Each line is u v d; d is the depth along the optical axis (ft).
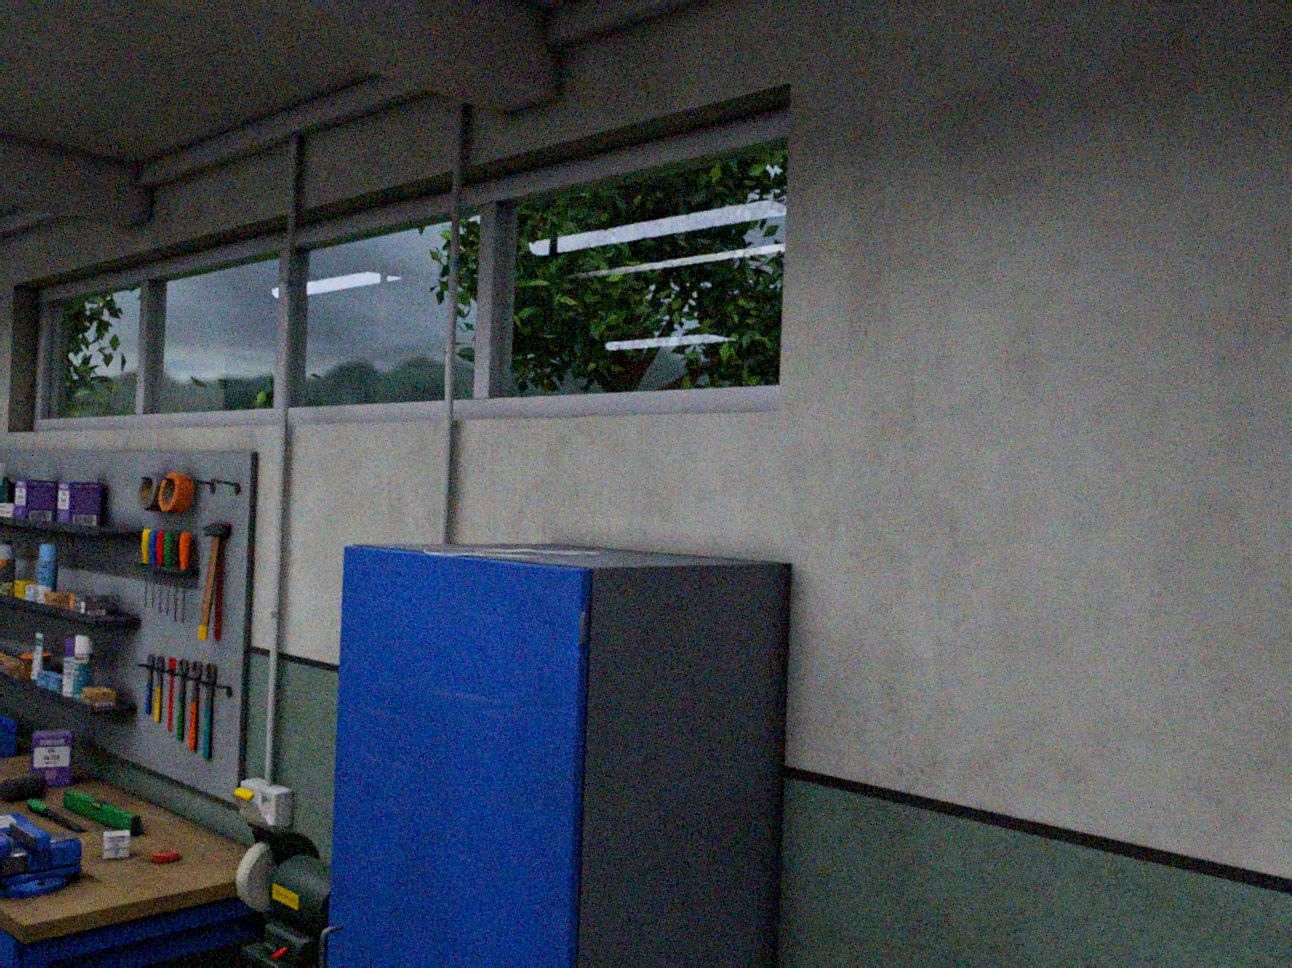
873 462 6.254
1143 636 5.272
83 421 14.038
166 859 9.939
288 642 10.178
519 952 5.690
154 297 13.046
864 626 6.258
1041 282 5.653
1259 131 5.014
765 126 7.198
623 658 5.673
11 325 14.938
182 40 8.693
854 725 6.280
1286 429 4.904
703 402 7.462
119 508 12.413
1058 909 5.489
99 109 10.399
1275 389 4.938
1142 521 5.292
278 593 10.186
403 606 6.424
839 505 6.391
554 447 7.957
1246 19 5.065
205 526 11.113
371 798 6.567
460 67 7.515
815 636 6.468
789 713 6.569
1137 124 5.366
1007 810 5.680
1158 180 5.294
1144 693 5.260
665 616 5.873
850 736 6.294
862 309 6.333
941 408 5.992
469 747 5.999
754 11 6.907
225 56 8.987
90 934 8.848
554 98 8.038
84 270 13.685
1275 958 4.862
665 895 5.910
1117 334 5.396
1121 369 5.378
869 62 6.355
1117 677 5.344
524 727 5.720
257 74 9.358
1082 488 5.483
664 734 5.884
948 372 5.972
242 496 10.657
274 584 10.181
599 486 7.651
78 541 13.108
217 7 6.706
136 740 11.955
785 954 6.528
